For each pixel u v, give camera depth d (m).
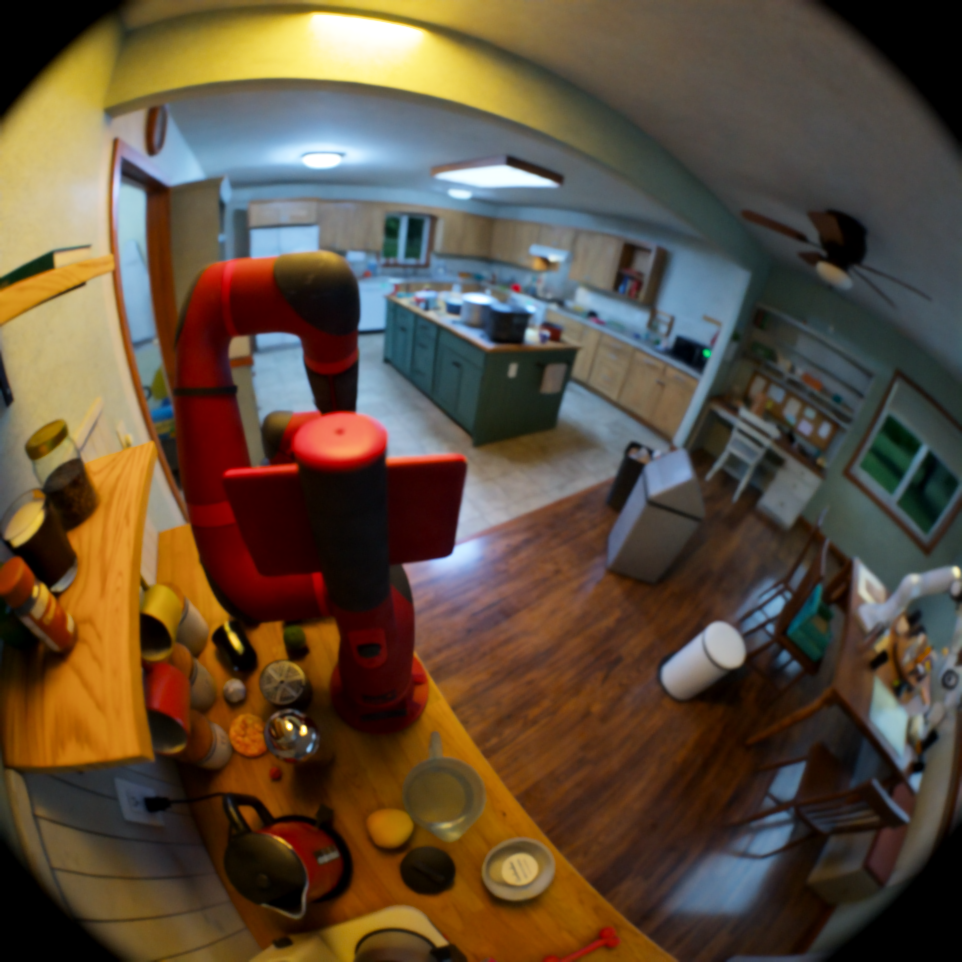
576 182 2.466
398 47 0.482
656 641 1.801
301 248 3.768
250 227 3.329
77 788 0.122
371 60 0.488
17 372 0.219
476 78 0.645
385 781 0.505
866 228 0.645
